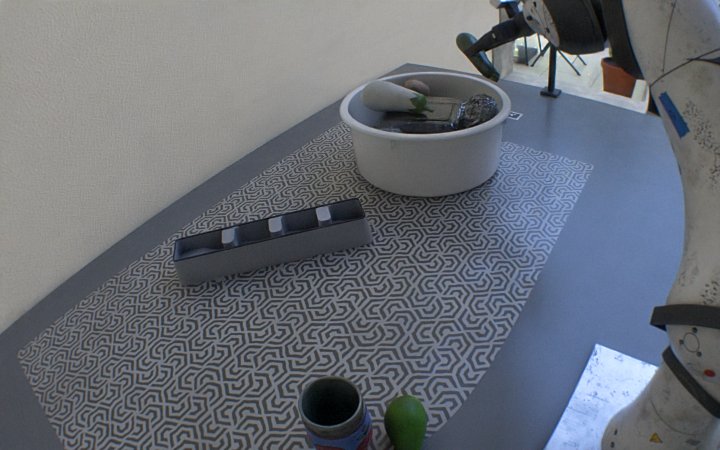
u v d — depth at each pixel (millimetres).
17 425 605
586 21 368
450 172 973
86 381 693
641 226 865
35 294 895
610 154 1099
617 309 708
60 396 664
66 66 809
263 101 1324
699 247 276
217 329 780
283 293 837
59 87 813
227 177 1198
